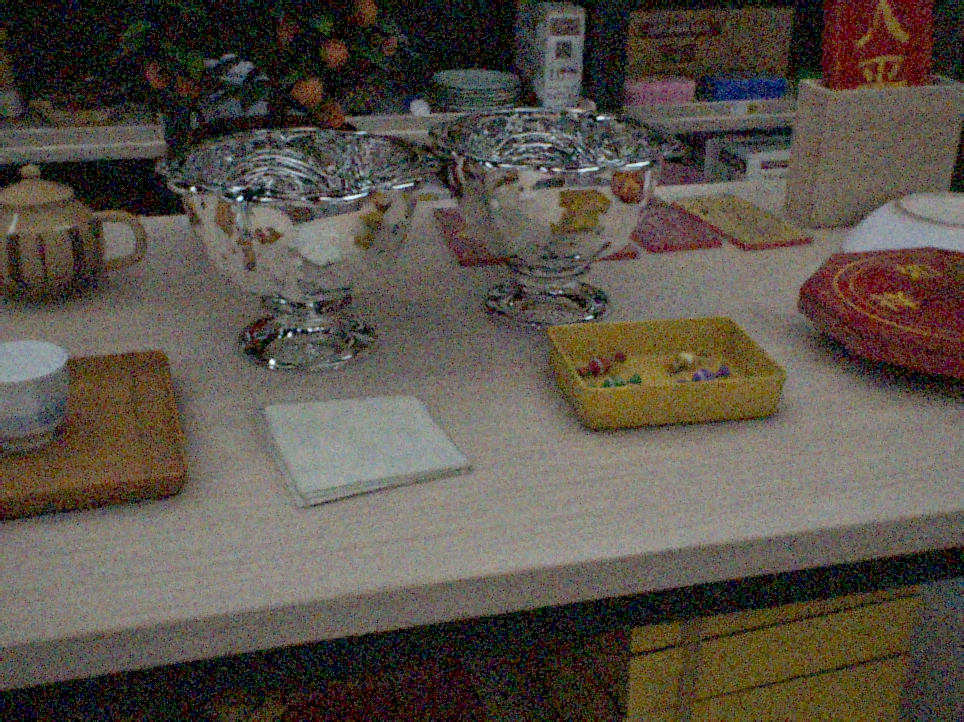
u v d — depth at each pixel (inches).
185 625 28.97
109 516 32.81
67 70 101.58
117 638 28.61
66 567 30.61
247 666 31.57
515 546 31.88
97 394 39.13
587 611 33.90
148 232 54.35
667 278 50.49
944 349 39.43
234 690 31.75
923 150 56.92
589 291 47.61
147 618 28.78
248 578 30.32
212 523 32.59
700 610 35.00
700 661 45.41
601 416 37.48
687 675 45.42
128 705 31.06
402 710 43.06
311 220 37.73
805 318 46.79
